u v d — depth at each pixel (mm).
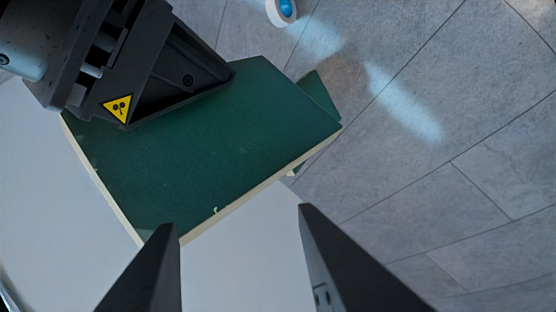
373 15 382
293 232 704
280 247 670
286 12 434
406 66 399
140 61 127
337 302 66
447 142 432
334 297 68
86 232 524
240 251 629
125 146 143
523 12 274
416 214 560
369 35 403
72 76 99
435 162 466
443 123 417
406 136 469
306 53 482
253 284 602
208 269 583
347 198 652
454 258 570
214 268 588
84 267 492
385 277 68
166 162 147
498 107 356
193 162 154
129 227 123
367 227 675
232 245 629
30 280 437
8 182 501
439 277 634
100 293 481
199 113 180
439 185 488
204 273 575
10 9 84
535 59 294
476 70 346
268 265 636
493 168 409
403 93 427
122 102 127
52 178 547
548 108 315
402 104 439
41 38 100
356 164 572
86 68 104
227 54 590
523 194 401
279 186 759
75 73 100
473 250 527
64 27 105
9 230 460
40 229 490
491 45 318
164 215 129
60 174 558
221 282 579
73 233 513
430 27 349
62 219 517
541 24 267
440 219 531
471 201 467
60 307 440
